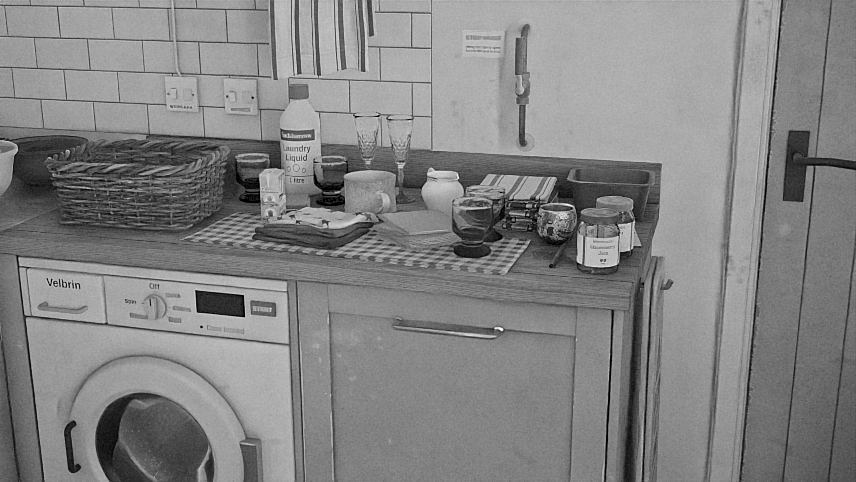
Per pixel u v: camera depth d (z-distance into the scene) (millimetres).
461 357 1973
